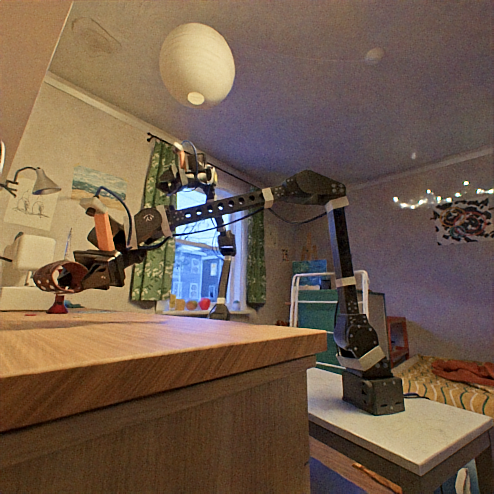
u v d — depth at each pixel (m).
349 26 1.430
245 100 1.971
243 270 2.842
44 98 1.714
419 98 1.916
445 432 0.482
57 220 1.679
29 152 1.618
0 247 1.466
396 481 0.407
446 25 1.414
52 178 1.688
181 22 1.427
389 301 2.787
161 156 2.173
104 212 0.521
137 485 0.247
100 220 0.531
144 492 0.251
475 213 2.404
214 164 2.743
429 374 1.659
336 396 0.657
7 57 0.536
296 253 3.684
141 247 0.578
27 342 0.295
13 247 1.053
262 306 3.023
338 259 0.661
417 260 2.673
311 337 0.462
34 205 1.601
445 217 2.555
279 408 0.409
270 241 3.292
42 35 0.490
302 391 0.462
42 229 1.616
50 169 1.687
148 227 0.577
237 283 2.828
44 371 0.192
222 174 2.827
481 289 2.308
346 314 0.629
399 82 1.782
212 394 0.307
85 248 1.774
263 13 1.374
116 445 0.239
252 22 1.420
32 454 0.189
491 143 2.422
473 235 2.389
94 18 1.416
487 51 1.552
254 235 2.919
